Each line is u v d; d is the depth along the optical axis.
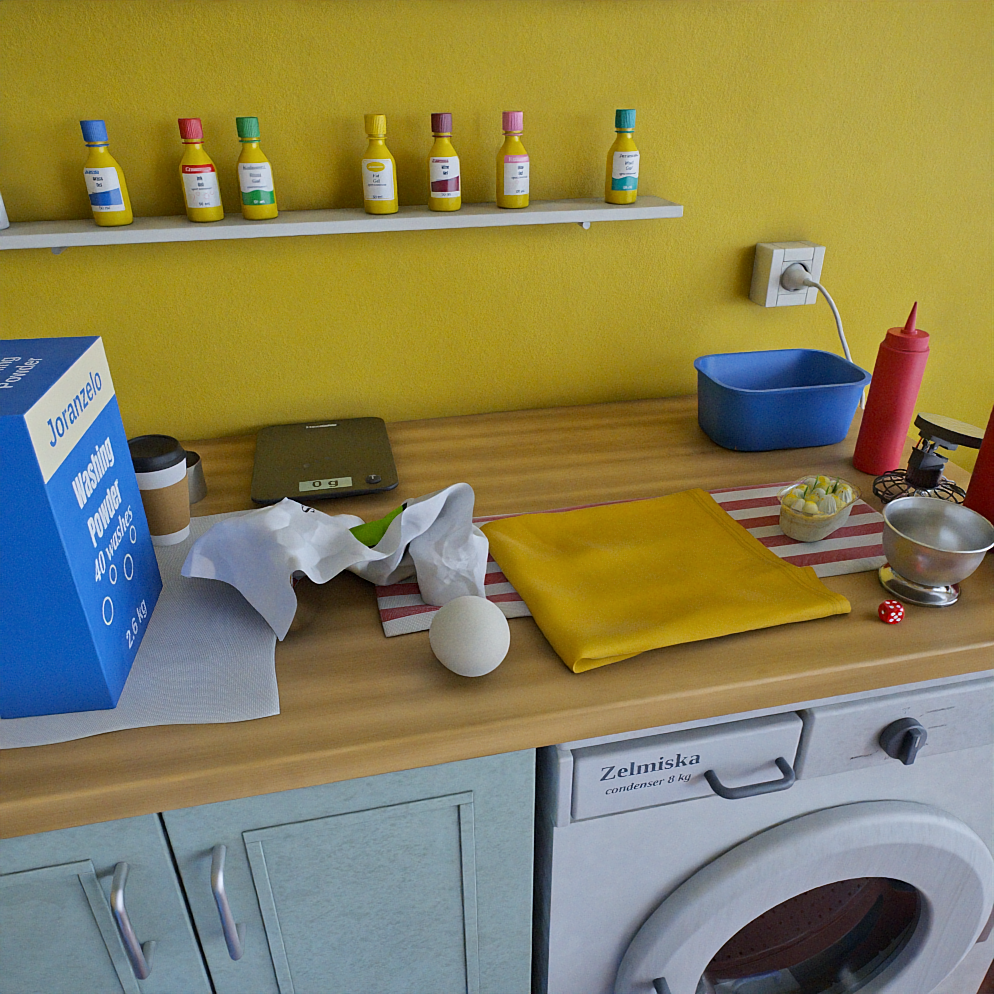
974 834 0.838
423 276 1.055
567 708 0.626
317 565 0.644
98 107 0.891
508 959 0.793
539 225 1.057
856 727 0.738
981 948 1.005
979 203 1.179
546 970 0.835
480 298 1.085
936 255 1.204
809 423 1.023
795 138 1.075
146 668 0.672
